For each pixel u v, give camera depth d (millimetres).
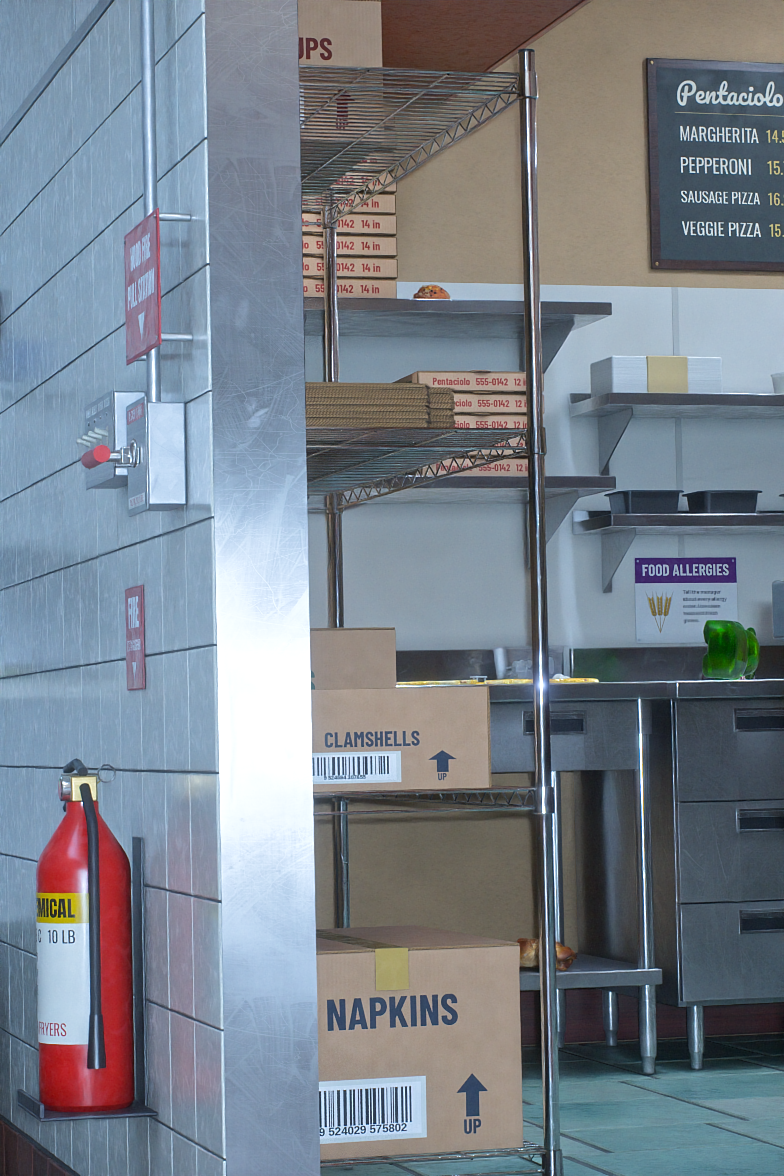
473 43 7101
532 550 4504
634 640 7825
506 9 6774
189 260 3814
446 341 7730
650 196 7888
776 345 7973
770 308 7974
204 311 3731
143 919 4120
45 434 4888
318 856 7573
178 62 3869
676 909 7050
